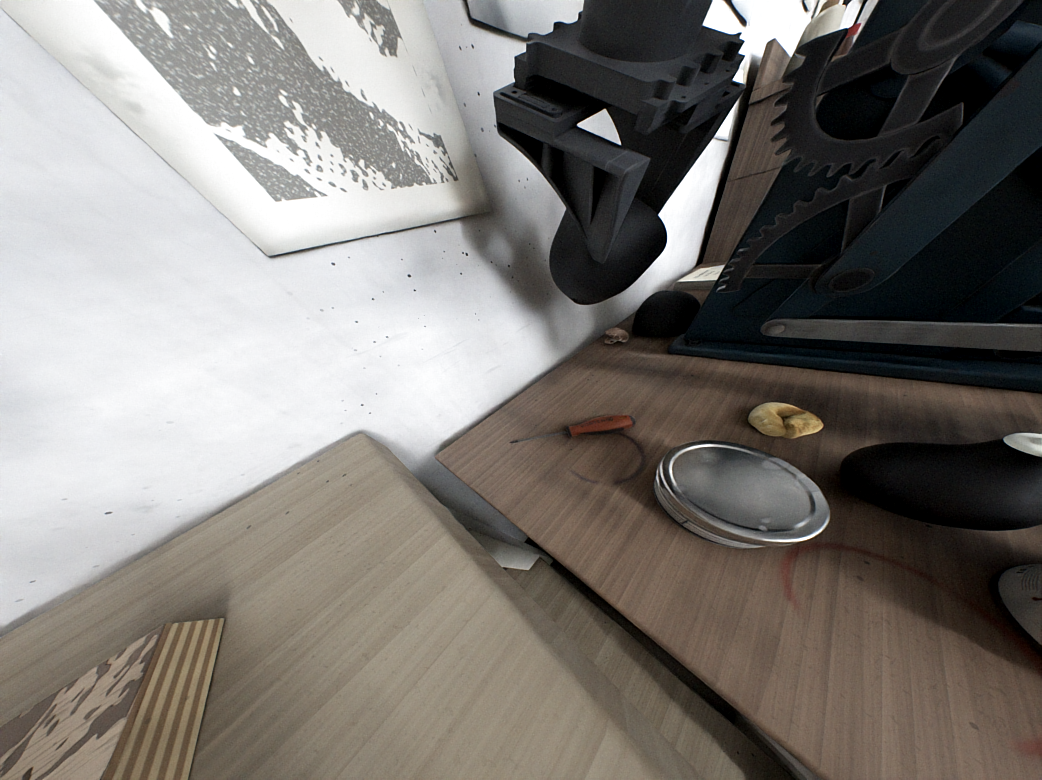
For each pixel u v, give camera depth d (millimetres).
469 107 189
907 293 205
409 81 158
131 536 157
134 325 126
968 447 117
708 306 304
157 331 132
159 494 158
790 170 194
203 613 112
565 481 222
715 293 289
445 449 298
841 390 238
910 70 121
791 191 202
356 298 189
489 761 63
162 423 146
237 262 141
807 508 128
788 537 119
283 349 171
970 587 121
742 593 137
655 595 144
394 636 89
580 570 163
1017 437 105
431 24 156
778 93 494
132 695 76
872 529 147
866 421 205
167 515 165
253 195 133
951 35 111
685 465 164
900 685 103
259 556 131
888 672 106
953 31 110
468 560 106
